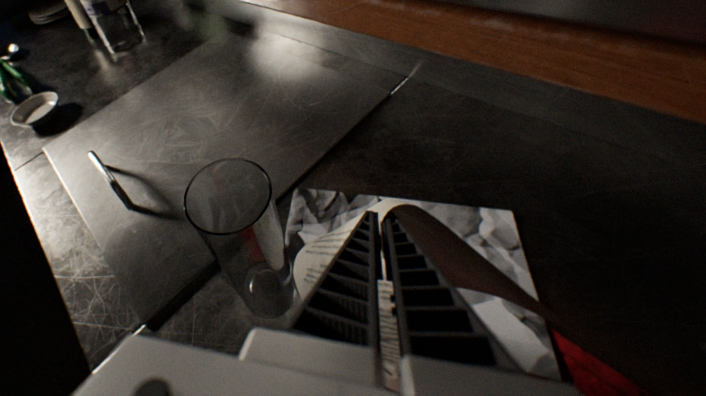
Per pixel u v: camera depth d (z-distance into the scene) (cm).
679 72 19.8
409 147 40.5
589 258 28.4
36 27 105.2
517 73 26.5
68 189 49.1
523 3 24.5
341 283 10.5
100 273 38.7
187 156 47.8
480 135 39.3
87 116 62.5
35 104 67.6
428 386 6.1
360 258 12.1
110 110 61.0
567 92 35.2
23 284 145.0
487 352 7.7
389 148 41.1
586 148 35.1
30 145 60.4
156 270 36.6
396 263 11.1
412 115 43.9
